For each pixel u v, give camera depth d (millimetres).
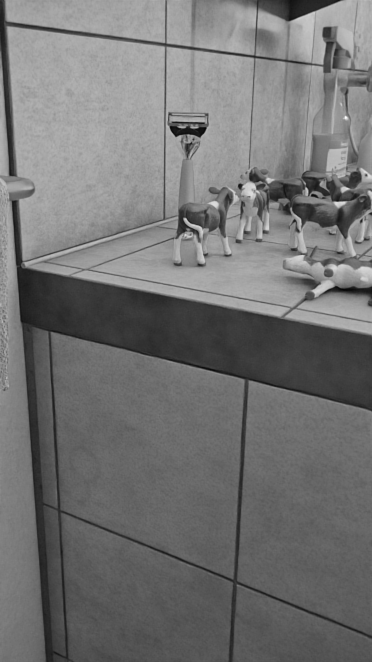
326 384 469
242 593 568
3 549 647
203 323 506
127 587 640
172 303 515
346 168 1194
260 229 700
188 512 572
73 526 654
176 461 562
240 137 937
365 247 690
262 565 547
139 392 560
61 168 607
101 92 639
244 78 913
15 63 533
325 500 498
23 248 582
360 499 483
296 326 468
